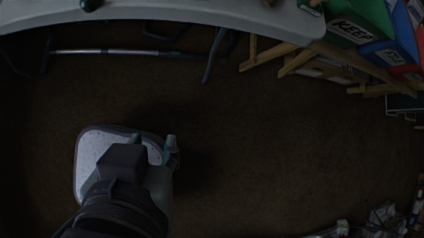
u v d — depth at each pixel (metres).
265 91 1.057
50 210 0.712
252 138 1.033
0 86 0.604
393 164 1.496
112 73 0.851
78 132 0.798
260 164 1.044
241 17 0.245
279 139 1.076
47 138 0.738
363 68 0.570
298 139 1.111
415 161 1.768
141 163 0.113
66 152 0.774
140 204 0.095
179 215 0.927
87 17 0.213
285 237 1.095
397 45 0.378
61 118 0.769
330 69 0.909
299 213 1.120
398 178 1.563
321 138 1.161
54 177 0.741
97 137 0.603
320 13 0.262
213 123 0.981
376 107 1.367
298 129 1.111
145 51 0.855
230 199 0.998
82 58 0.802
